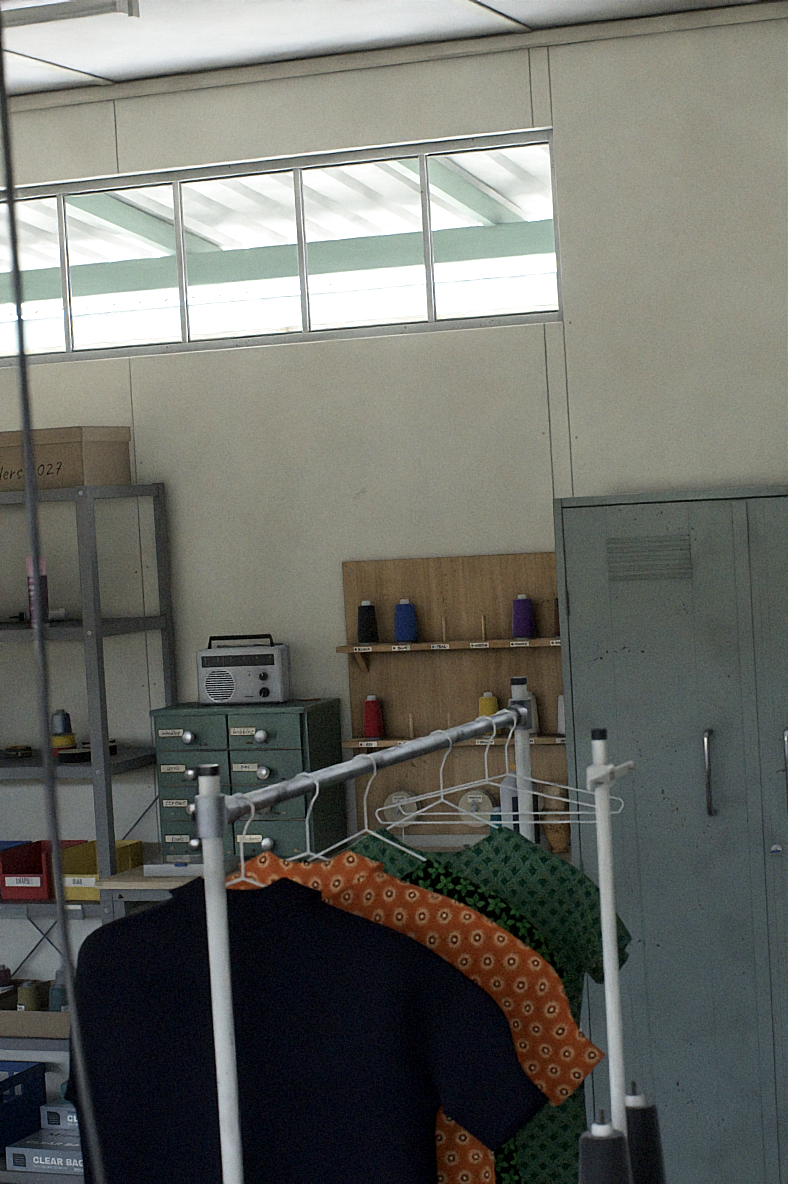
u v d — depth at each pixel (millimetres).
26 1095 6940
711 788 5860
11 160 1532
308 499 6734
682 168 6321
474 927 3292
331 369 6689
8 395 7040
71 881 6584
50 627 6564
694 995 5945
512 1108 3063
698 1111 5957
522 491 6519
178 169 6855
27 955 7095
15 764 6641
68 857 6682
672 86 6318
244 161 6772
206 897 3101
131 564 6932
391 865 3883
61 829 7057
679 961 5954
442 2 6003
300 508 6743
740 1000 5906
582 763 6013
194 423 6841
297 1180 3149
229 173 6818
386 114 6594
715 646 5881
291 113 6690
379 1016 3089
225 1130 3105
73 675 7016
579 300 6436
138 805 6966
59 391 6983
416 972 3090
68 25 6015
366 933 3112
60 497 6471
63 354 7028
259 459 6778
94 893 6564
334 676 6735
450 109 6531
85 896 6574
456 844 6638
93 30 6098
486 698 6501
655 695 5939
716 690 5886
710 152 6293
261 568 6794
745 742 5865
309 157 6733
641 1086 6004
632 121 6360
